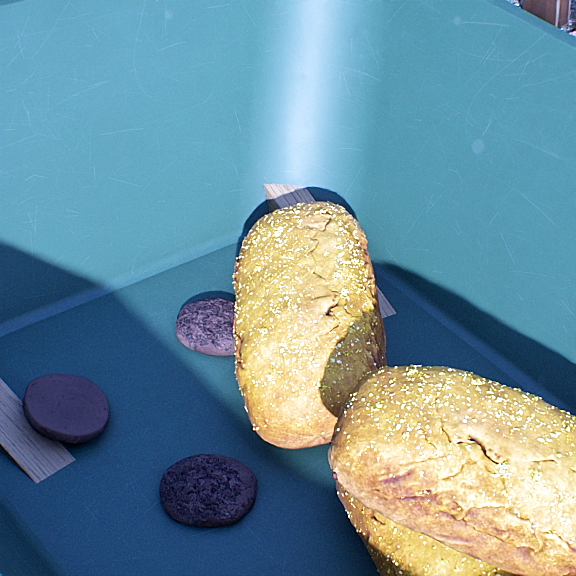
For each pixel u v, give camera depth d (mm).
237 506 892
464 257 1075
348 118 1158
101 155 1071
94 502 903
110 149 1075
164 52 1089
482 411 759
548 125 1013
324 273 981
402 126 1121
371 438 749
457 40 1076
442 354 1053
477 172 1064
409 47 1114
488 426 751
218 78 1126
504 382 1030
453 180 1082
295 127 1168
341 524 900
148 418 973
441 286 1093
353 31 1149
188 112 1114
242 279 1023
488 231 1057
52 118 1039
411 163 1115
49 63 1028
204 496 893
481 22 1058
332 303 951
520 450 744
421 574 786
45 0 1016
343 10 1150
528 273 1029
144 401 988
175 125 1109
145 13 1072
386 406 764
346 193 1166
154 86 1089
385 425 753
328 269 983
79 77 1046
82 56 1044
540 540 732
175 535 883
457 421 750
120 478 923
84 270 1082
